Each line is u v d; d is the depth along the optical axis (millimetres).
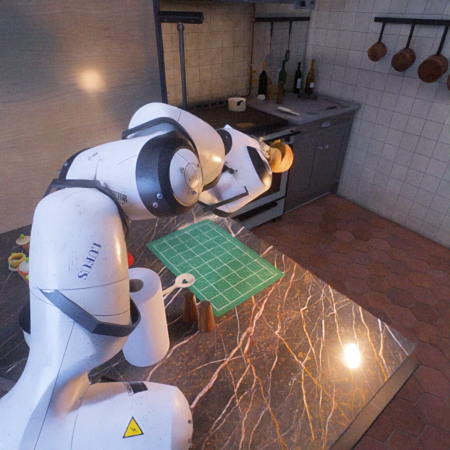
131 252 1217
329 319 972
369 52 2488
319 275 2349
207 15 2308
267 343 902
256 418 739
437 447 1449
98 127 1356
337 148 2970
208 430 717
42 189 1326
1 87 1093
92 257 348
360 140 2917
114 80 1311
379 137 2767
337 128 2811
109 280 362
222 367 841
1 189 1231
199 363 850
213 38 2418
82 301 344
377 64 2574
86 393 395
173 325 948
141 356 814
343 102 2846
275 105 2723
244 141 767
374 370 838
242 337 917
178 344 896
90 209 353
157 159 372
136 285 788
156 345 815
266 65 2758
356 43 2648
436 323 2008
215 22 2369
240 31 2530
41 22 1082
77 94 1249
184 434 384
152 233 1317
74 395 386
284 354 874
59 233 339
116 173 392
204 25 2329
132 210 411
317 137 2691
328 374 828
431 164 2511
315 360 860
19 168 1238
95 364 361
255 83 2858
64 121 1263
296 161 2677
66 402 370
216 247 1244
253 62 2741
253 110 2588
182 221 1390
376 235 2760
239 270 1141
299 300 1033
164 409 383
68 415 368
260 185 752
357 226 2867
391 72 2512
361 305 2120
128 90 1365
